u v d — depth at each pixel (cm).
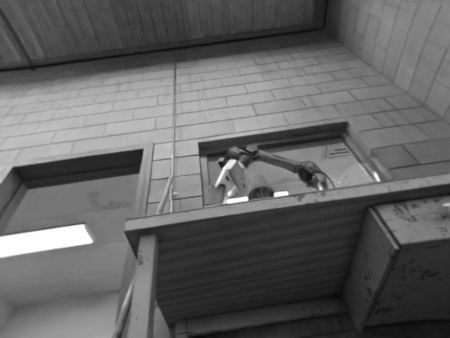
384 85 255.4
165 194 120.6
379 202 85.0
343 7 321.7
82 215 339.2
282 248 94.0
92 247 375.2
